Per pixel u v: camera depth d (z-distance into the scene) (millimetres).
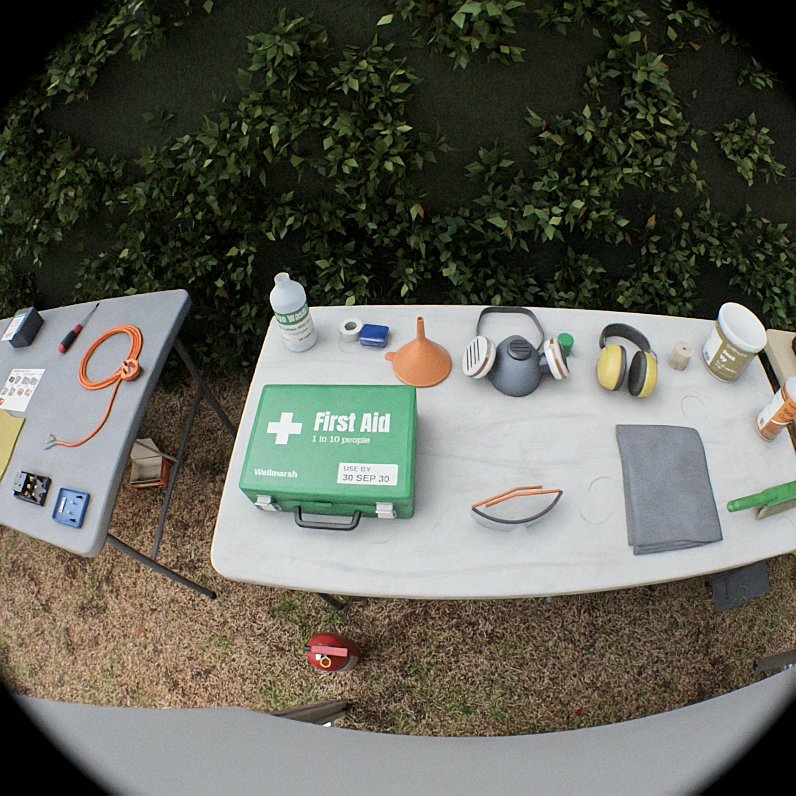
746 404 772
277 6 690
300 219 1093
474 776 285
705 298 1330
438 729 1042
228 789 178
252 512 716
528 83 847
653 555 622
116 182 1063
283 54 726
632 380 783
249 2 670
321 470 658
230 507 722
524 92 869
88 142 922
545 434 773
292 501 668
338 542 682
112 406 868
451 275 1153
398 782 263
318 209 1165
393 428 694
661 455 712
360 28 755
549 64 794
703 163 918
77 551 665
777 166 760
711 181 957
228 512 717
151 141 967
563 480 719
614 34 685
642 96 769
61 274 1359
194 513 1496
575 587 611
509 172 1068
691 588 1204
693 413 772
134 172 1044
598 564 627
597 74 790
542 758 335
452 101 913
